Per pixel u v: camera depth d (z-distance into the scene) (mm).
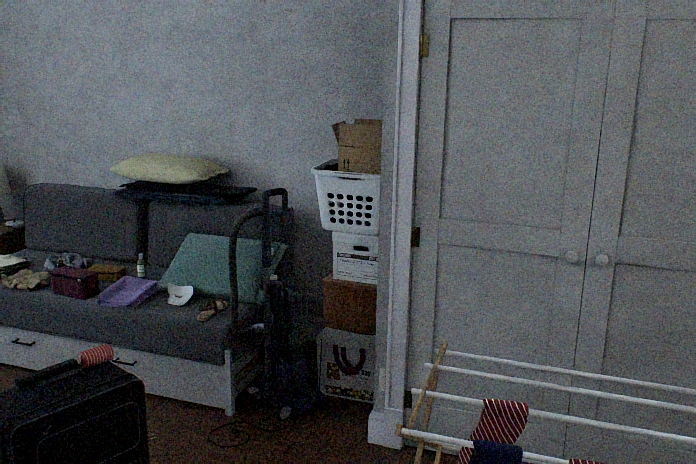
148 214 4060
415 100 2691
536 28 2510
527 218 2692
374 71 3687
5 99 4551
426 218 2817
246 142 4044
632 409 2743
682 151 2452
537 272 2732
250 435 3194
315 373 3803
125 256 4138
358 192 3431
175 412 3379
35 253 4316
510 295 2792
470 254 2805
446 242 2814
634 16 2386
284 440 3158
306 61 3799
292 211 3935
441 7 2591
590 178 2567
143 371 3495
